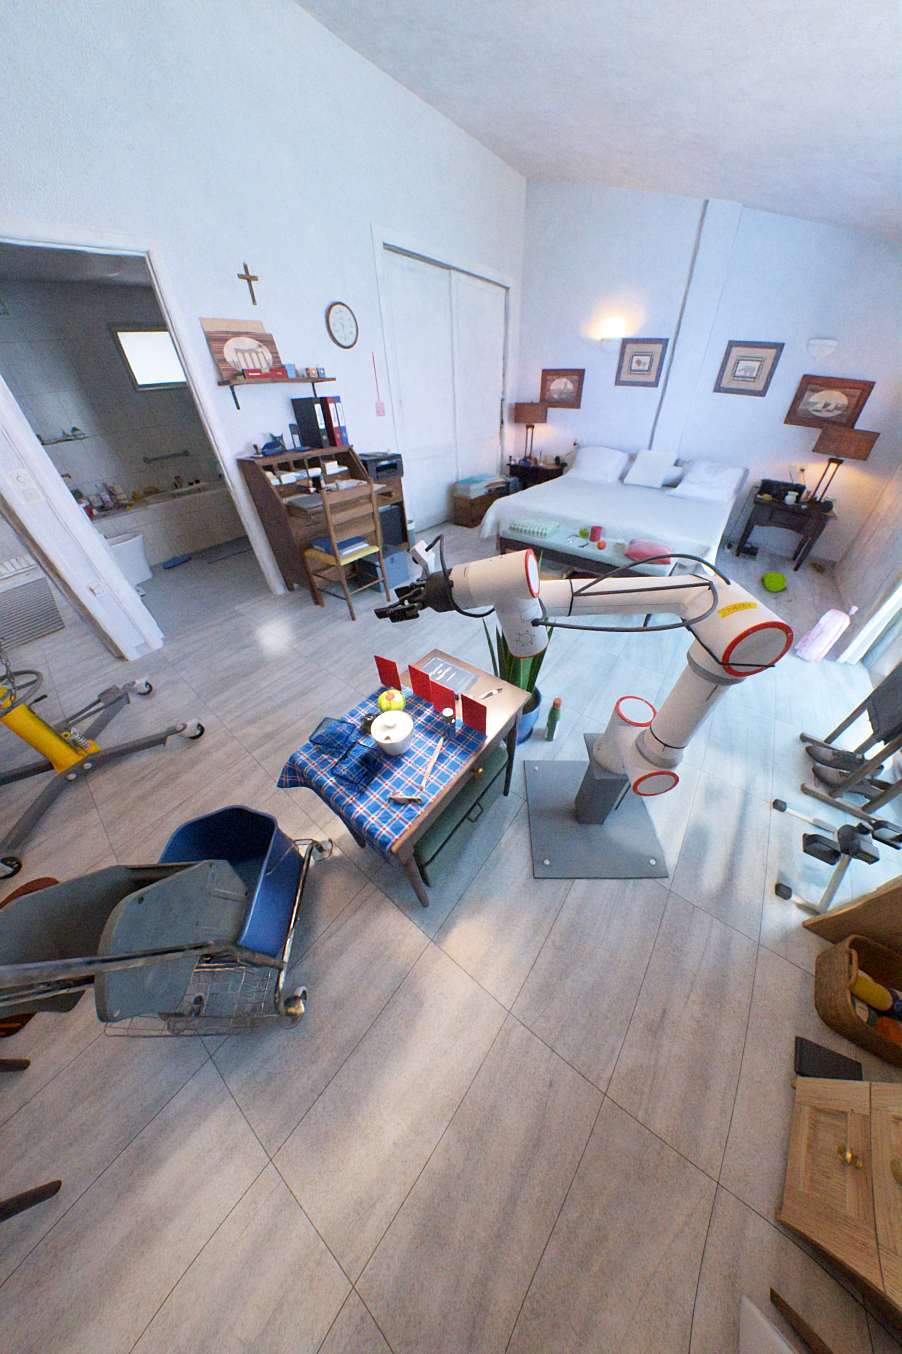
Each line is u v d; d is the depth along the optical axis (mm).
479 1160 671
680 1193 612
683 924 1036
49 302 2385
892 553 2197
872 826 1046
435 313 2945
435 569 3123
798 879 1117
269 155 1589
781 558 3422
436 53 1538
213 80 1296
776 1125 679
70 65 1029
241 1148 666
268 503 2229
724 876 1141
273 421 2253
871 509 2783
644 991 911
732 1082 749
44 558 1663
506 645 1370
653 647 2189
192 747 1580
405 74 1750
